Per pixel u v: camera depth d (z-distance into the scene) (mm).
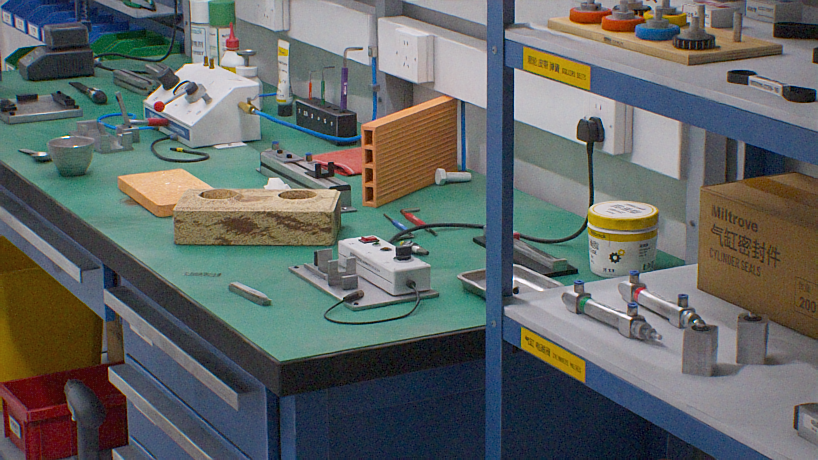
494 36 2407
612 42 2276
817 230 2313
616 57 2205
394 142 3216
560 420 2807
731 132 2004
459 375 2656
